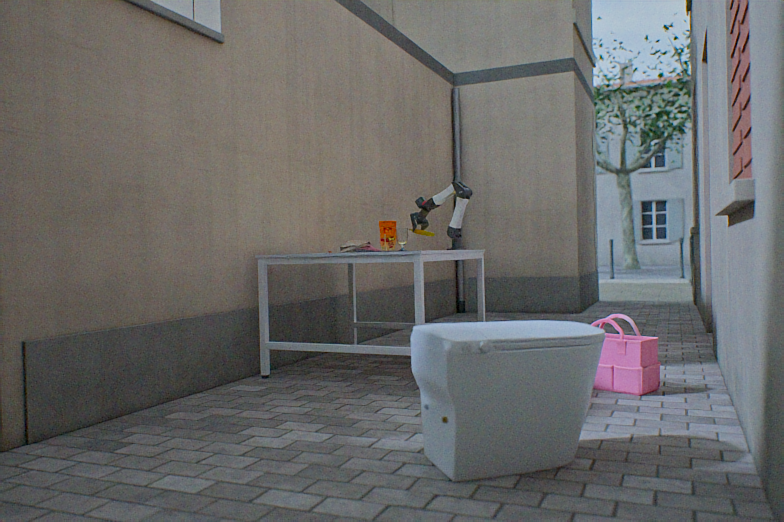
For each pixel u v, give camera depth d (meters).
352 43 5.519
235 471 2.291
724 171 3.327
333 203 5.161
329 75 5.138
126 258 3.203
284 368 4.364
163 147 3.449
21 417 2.676
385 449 2.514
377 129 5.956
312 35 4.905
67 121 2.905
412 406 3.203
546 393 2.177
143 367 3.272
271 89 4.390
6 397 2.618
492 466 2.159
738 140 2.720
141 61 3.317
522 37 7.732
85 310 2.975
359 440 2.642
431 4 8.166
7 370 2.623
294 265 4.616
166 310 3.448
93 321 3.015
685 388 3.459
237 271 4.013
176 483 2.188
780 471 1.680
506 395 2.140
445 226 7.677
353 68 5.528
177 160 3.545
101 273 3.062
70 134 2.918
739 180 2.111
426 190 7.108
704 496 1.965
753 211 2.145
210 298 3.776
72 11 2.939
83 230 2.973
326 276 5.036
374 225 5.859
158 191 3.410
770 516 1.808
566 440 2.241
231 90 3.991
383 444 2.576
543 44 7.638
